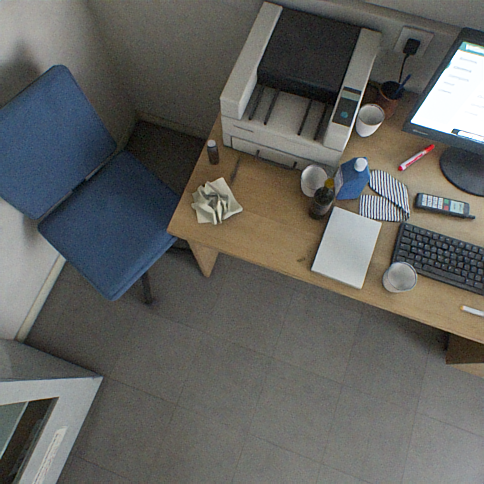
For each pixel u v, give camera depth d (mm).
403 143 1258
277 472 1624
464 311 1091
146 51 1634
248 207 1193
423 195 1177
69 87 1221
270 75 1078
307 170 1144
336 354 1768
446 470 1622
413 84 1310
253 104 1118
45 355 1623
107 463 1639
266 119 1083
